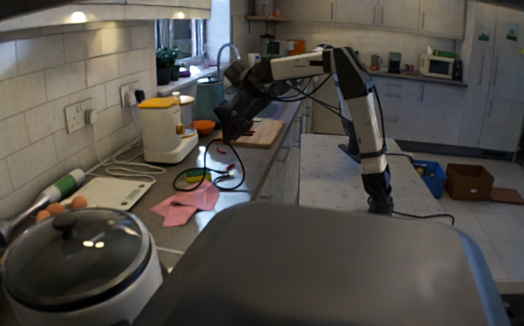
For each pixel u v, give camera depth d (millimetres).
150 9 858
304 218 295
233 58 2678
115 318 364
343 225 285
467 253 242
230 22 2527
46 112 868
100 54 1091
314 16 3774
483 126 3579
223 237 267
